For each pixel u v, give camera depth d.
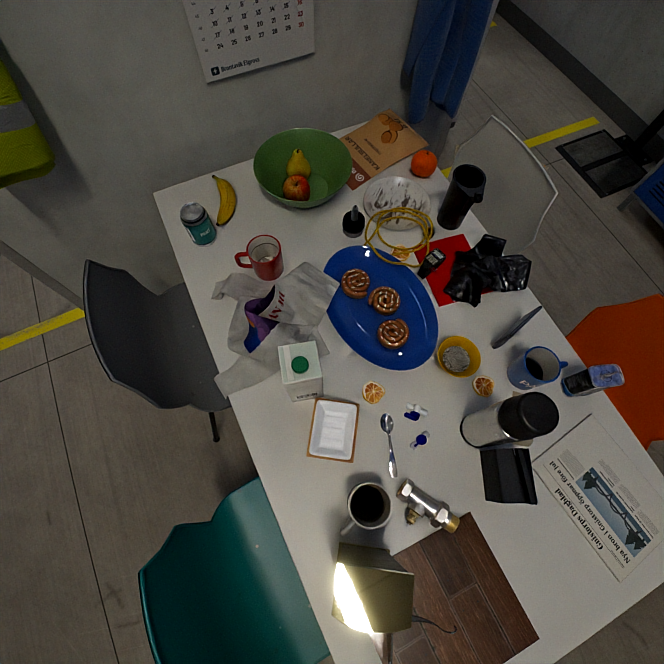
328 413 0.796
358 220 0.968
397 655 0.653
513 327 0.826
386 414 0.814
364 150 1.094
